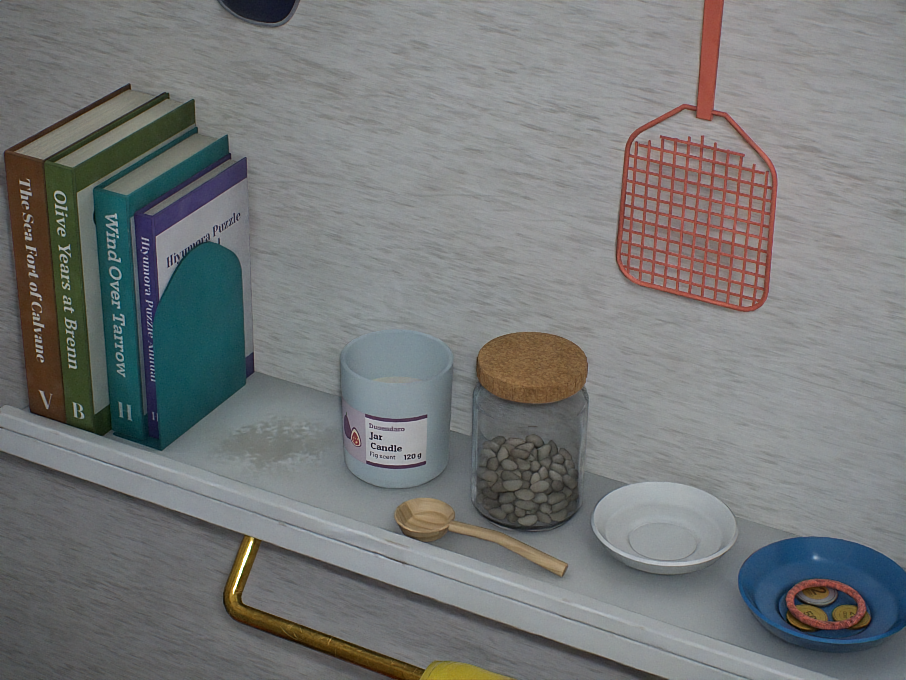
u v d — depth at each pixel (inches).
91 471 52.05
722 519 48.80
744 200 46.14
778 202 45.73
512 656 55.87
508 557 48.35
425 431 50.03
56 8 53.73
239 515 50.08
